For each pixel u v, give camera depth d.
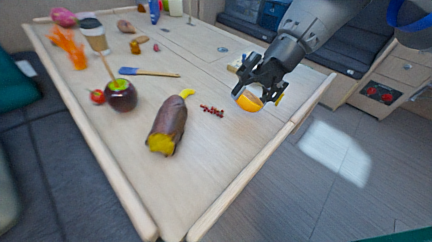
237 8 1.895
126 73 0.509
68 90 0.417
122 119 0.388
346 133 1.408
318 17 0.288
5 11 0.925
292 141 1.296
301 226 0.891
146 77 0.512
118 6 1.288
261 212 0.922
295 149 1.244
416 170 1.207
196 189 0.291
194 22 0.911
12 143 0.594
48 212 0.461
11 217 0.424
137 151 0.333
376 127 1.494
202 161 0.330
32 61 0.966
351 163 1.201
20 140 0.608
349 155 1.249
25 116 0.693
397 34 0.305
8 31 0.971
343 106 1.669
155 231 0.234
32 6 0.984
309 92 0.532
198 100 0.457
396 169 1.198
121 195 0.259
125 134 0.359
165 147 0.311
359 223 0.926
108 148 0.332
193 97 0.465
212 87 0.505
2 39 0.971
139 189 0.283
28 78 0.755
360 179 1.117
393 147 1.344
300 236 0.859
